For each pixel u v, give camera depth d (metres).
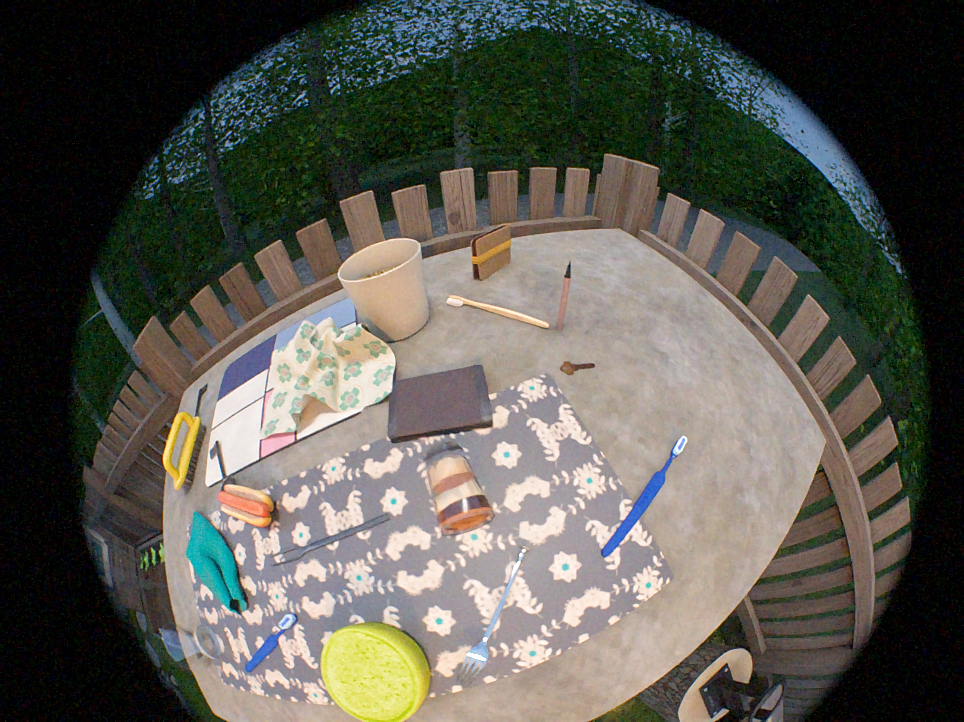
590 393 0.358
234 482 0.280
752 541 0.231
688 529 0.255
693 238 0.544
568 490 0.289
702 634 0.182
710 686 0.386
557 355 0.394
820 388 0.326
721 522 0.253
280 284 0.490
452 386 0.346
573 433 0.325
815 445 0.288
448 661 0.193
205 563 0.183
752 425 0.322
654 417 0.336
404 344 0.415
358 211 0.462
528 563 0.250
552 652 0.197
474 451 0.316
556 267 0.532
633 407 0.345
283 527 0.258
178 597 0.141
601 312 0.449
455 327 0.431
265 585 0.212
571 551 0.254
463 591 0.235
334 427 0.338
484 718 0.154
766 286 0.399
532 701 0.167
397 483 0.296
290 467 0.305
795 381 0.385
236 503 0.235
